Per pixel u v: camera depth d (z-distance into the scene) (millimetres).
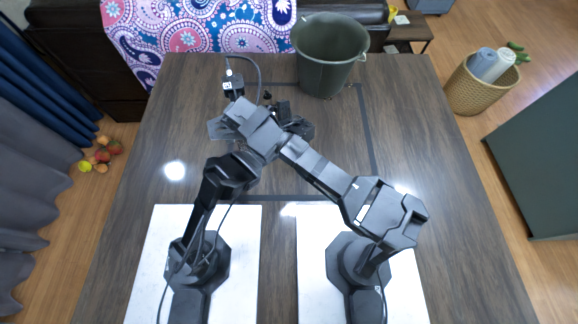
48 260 1436
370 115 1023
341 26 987
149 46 1249
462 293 709
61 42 1239
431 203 840
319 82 967
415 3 2498
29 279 1387
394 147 948
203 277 652
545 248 1484
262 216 815
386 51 1870
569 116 1275
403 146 951
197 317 620
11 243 1281
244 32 1192
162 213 804
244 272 720
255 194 852
